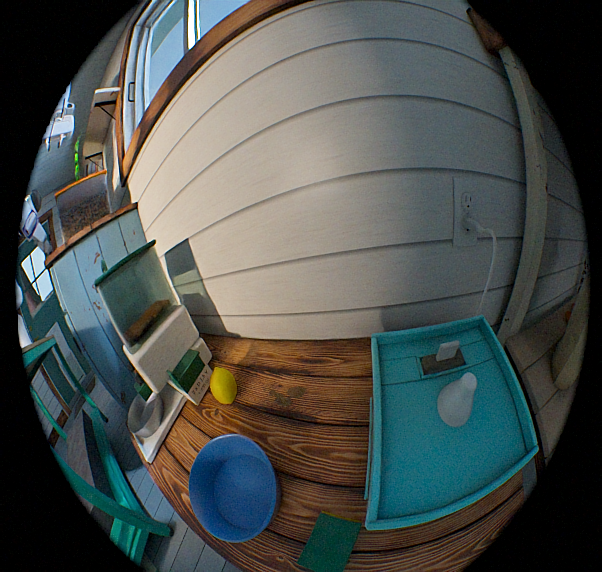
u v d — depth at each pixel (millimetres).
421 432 100
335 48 132
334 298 347
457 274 243
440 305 283
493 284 212
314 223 290
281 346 418
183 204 340
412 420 114
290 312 395
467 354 131
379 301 322
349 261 303
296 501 137
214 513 101
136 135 241
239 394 319
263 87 191
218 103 213
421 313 305
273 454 205
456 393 92
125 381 296
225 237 351
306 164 247
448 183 185
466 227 190
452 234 218
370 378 279
